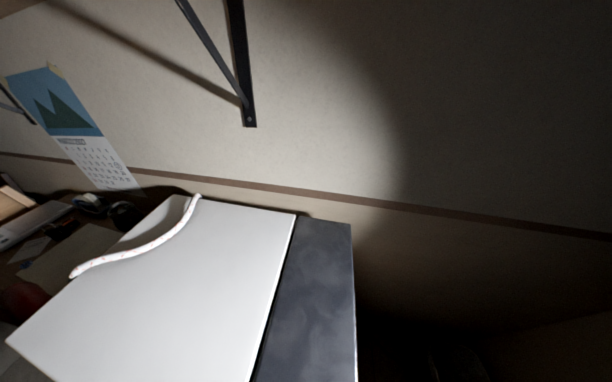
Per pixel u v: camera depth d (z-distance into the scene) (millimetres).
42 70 282
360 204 324
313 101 226
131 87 269
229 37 196
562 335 425
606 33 118
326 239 273
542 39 132
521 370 500
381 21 157
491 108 178
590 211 217
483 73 161
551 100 157
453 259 363
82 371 139
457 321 582
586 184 197
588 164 182
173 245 262
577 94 148
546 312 418
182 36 204
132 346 158
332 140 256
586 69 135
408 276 450
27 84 313
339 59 187
